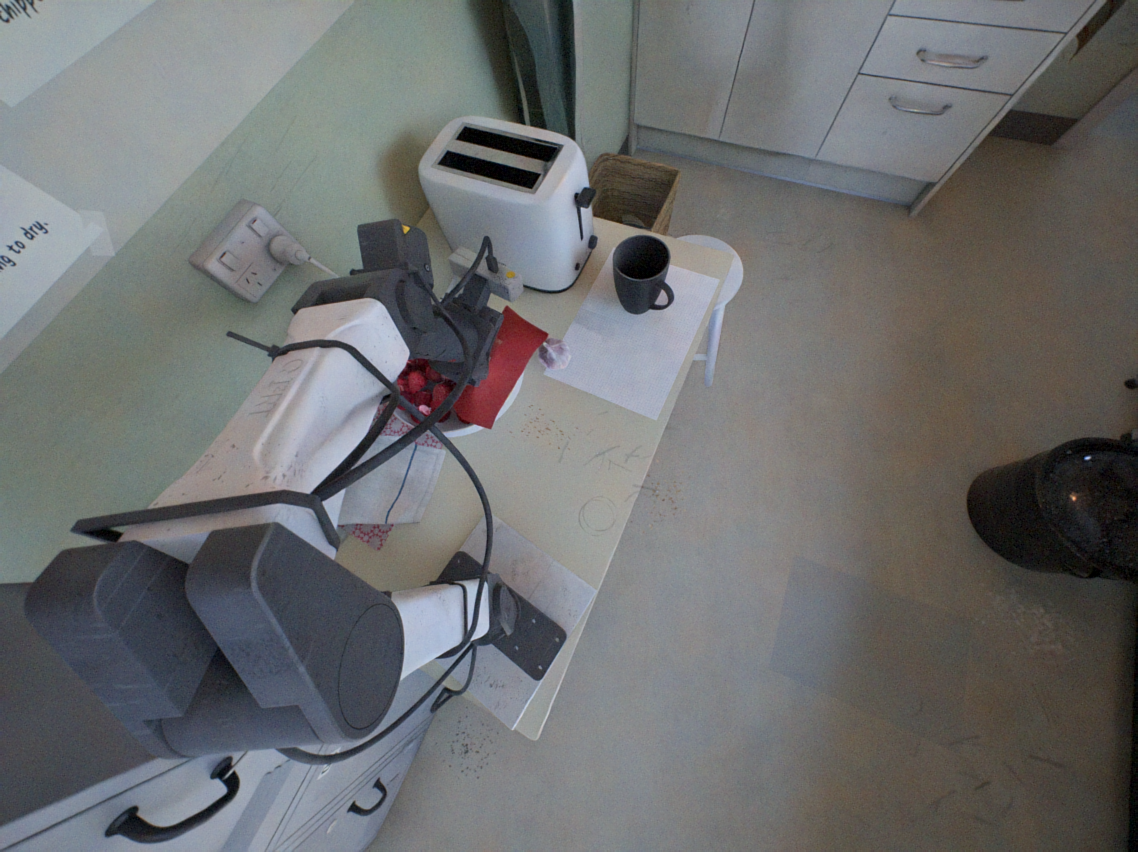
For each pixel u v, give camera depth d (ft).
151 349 1.659
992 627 3.593
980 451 4.095
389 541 1.993
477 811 3.552
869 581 3.814
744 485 4.235
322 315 0.867
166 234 1.569
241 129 1.661
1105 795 3.160
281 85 1.731
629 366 2.168
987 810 3.201
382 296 0.909
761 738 3.505
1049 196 5.000
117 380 1.598
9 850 0.891
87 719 1.161
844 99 4.389
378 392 0.887
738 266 3.429
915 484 4.057
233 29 1.530
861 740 3.427
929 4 3.517
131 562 0.500
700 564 4.024
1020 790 3.220
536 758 3.634
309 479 0.636
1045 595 3.630
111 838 1.108
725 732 3.546
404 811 3.611
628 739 3.606
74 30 1.201
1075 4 3.213
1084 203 4.914
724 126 5.082
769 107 4.694
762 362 4.679
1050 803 3.177
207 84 1.520
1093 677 3.404
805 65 4.225
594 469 2.002
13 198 1.212
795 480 4.196
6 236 1.226
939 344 4.519
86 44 1.229
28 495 1.492
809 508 4.089
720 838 3.315
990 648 3.544
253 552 0.460
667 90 4.995
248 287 1.800
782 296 4.942
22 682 1.180
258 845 1.799
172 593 0.541
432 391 2.217
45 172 1.259
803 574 3.892
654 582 4.015
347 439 0.759
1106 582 3.615
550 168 1.872
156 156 1.467
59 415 1.486
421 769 3.703
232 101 1.604
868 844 3.208
